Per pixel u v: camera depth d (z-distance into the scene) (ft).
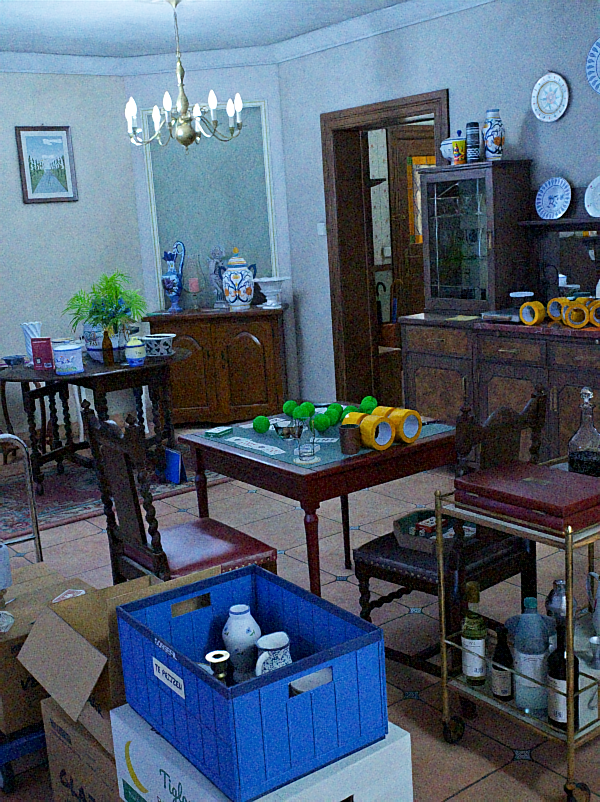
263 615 7.096
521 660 7.862
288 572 13.274
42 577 10.004
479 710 9.354
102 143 22.207
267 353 21.972
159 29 19.064
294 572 13.259
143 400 22.453
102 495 10.248
